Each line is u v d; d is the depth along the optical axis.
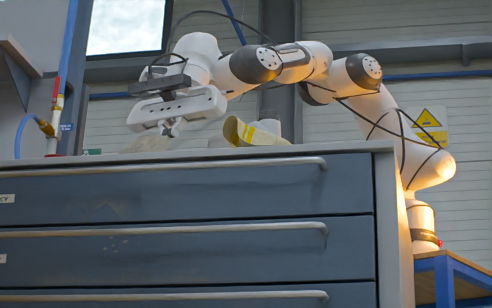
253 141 1.572
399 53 5.014
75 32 2.483
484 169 4.760
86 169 1.468
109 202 1.477
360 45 5.003
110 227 1.455
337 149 1.444
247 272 1.377
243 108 5.204
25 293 1.427
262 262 1.380
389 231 1.383
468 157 4.809
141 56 5.499
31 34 2.522
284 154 1.465
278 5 5.363
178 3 5.648
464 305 2.365
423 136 4.914
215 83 2.001
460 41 4.901
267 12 5.353
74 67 2.427
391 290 1.338
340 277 1.346
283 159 1.412
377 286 1.866
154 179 1.482
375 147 1.433
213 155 1.479
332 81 2.285
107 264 1.425
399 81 5.103
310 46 2.224
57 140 2.284
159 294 1.345
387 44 4.975
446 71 5.079
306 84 2.335
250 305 1.351
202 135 5.169
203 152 1.484
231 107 5.221
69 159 1.524
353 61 2.254
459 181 4.757
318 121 5.077
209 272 1.388
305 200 1.416
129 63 5.228
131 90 1.879
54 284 1.425
